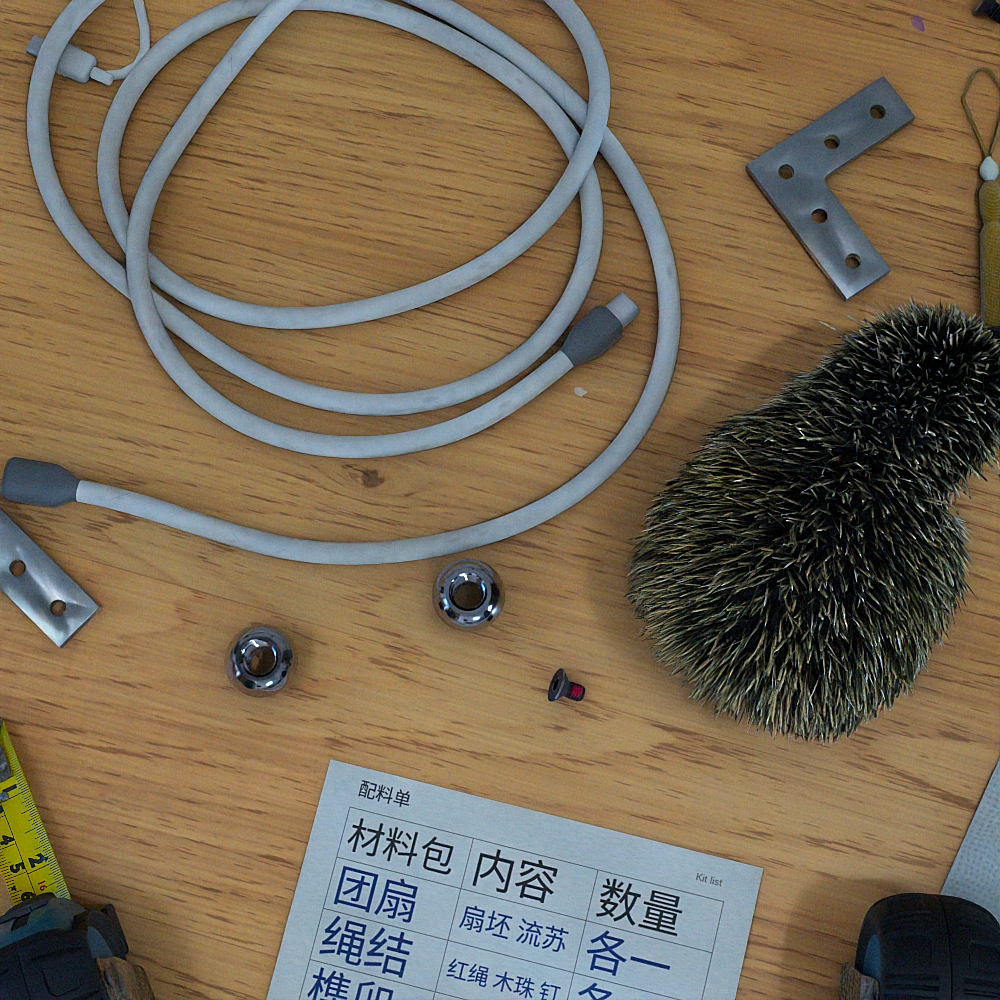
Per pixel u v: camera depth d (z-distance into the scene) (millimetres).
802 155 698
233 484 681
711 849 653
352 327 692
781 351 688
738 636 607
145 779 660
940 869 650
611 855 652
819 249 691
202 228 700
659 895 649
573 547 674
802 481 611
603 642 667
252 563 675
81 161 706
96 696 666
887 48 711
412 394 678
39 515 679
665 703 663
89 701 665
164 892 652
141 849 655
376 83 711
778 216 698
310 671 667
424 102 709
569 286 686
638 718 662
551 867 651
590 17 715
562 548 674
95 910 620
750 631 612
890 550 608
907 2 715
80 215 702
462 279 687
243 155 706
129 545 677
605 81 695
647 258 696
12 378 689
